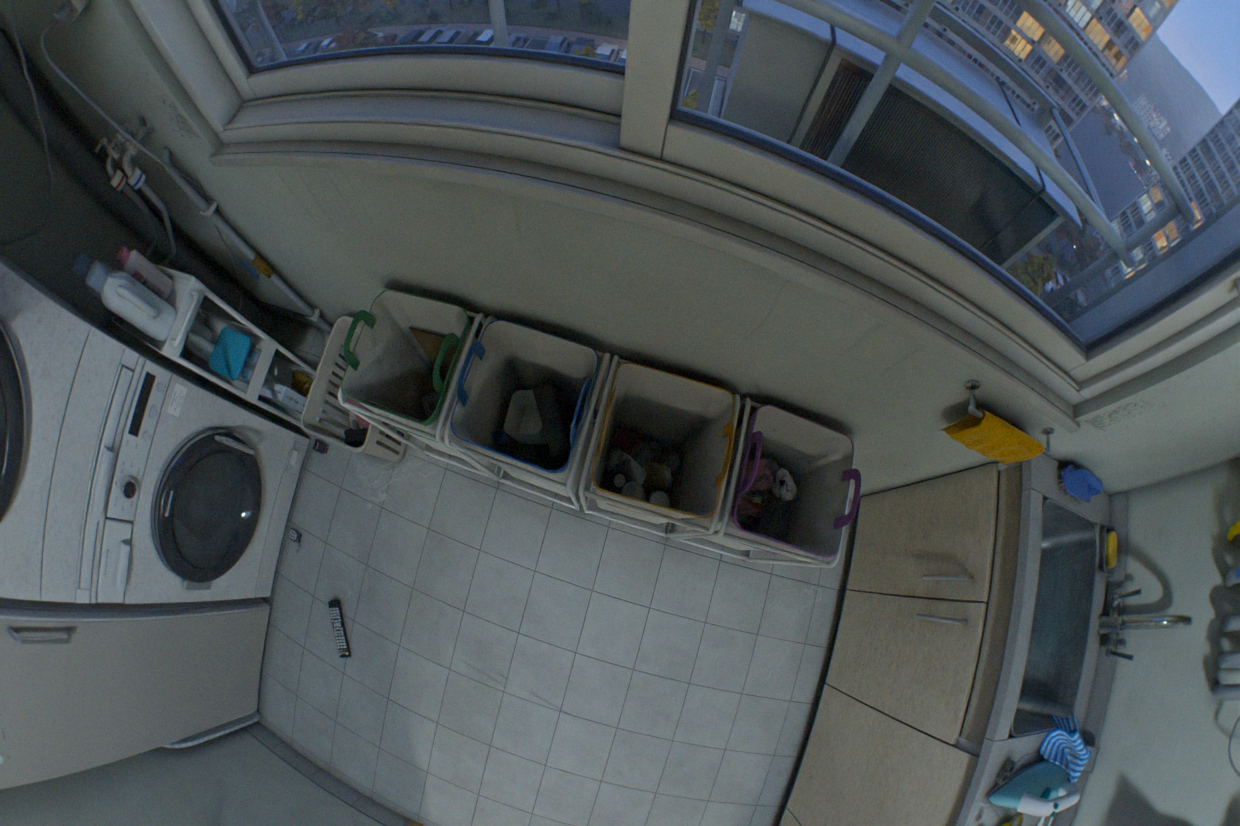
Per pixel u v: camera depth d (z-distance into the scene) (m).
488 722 1.207
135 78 0.282
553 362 0.984
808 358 0.702
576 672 1.270
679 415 1.051
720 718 1.250
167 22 0.243
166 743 0.580
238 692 0.977
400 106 0.493
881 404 0.748
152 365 0.612
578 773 1.181
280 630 1.205
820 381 0.758
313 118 0.481
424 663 1.239
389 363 0.994
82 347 0.389
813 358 0.696
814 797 0.969
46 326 0.277
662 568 1.366
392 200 0.614
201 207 0.661
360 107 0.493
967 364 0.509
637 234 0.559
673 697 1.264
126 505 0.560
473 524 1.364
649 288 0.673
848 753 0.925
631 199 0.503
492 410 1.035
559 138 0.472
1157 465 0.410
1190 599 0.263
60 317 0.312
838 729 1.020
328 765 1.093
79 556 0.395
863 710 0.949
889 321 0.511
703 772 1.198
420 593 1.295
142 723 0.503
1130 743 0.292
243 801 0.683
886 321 0.514
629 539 1.383
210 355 0.943
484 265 0.748
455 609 1.293
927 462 0.910
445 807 1.107
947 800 0.523
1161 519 0.416
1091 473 0.531
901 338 0.549
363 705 1.176
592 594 1.334
